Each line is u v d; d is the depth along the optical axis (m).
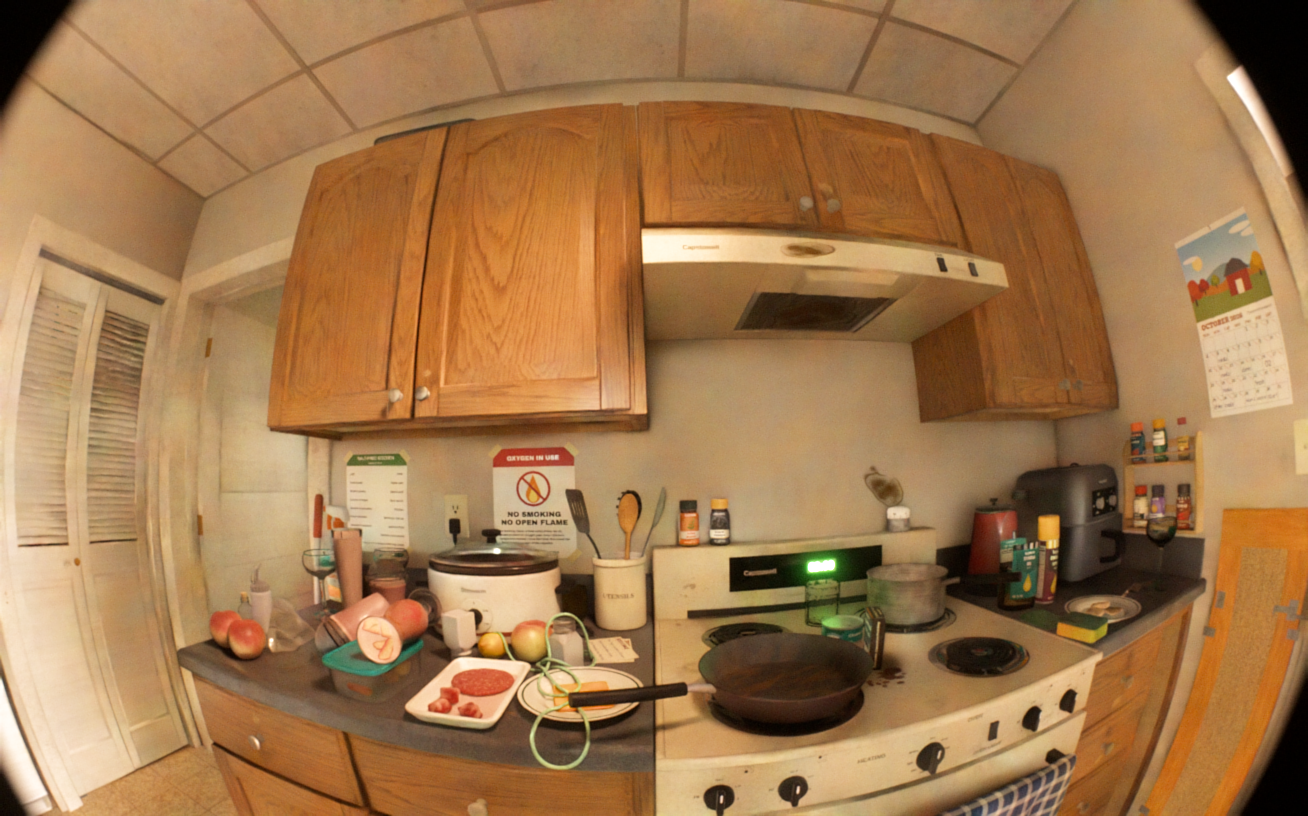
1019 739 0.429
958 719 0.430
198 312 1.334
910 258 0.707
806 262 0.713
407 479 1.162
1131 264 0.668
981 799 0.378
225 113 0.907
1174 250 0.495
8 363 0.414
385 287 0.876
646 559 1.121
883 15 0.819
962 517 1.091
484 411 0.841
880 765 0.443
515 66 1.132
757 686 0.609
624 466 1.142
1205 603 0.414
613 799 0.484
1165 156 0.412
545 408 0.836
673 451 1.141
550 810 0.485
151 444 1.181
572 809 0.484
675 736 0.508
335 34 0.802
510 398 0.841
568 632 0.736
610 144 0.882
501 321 0.856
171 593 1.151
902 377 1.132
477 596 0.825
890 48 0.949
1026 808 0.348
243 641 0.562
